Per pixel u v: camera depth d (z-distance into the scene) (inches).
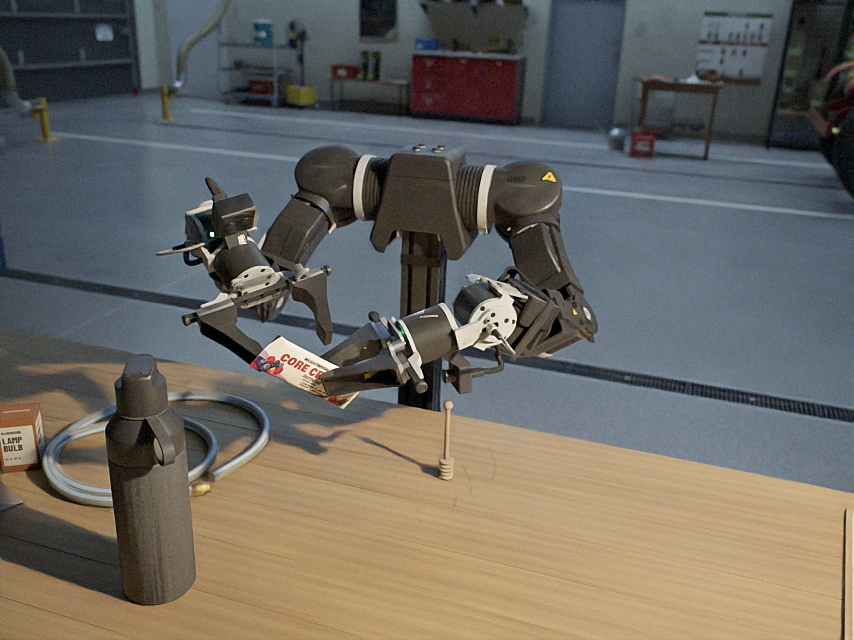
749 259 207.23
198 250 37.25
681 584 34.96
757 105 401.78
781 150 386.01
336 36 460.00
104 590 33.18
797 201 277.01
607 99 429.66
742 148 387.36
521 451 44.95
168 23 491.49
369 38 454.17
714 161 348.71
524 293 37.17
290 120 416.60
